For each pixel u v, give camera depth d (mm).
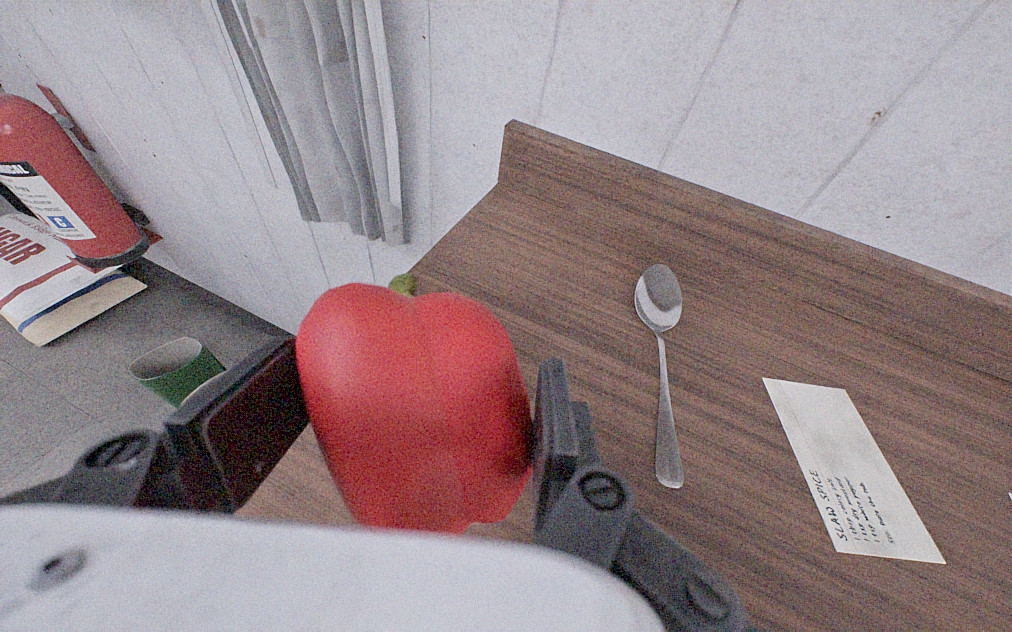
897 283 340
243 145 639
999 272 323
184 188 827
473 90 409
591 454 86
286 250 822
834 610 211
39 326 1106
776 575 218
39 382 1052
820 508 247
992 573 238
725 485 249
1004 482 284
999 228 303
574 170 397
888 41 262
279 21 415
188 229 964
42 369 1076
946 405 326
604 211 414
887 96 280
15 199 1443
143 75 626
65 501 62
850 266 347
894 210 324
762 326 355
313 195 570
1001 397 343
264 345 106
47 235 1147
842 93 289
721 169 359
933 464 284
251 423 94
